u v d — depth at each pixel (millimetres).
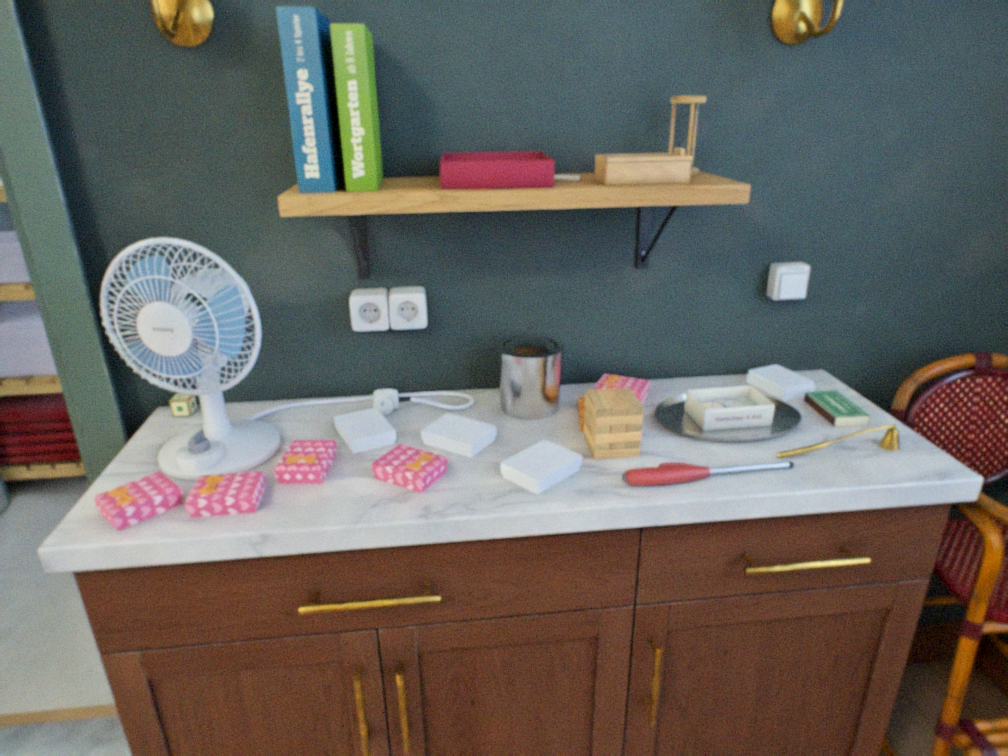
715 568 1040
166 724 1042
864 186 1268
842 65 1179
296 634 995
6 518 2435
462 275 1245
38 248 1082
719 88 1170
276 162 1133
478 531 939
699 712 1169
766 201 1257
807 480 1007
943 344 1421
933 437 1351
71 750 1556
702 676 1136
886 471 1028
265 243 1182
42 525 2393
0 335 2392
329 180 973
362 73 929
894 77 1197
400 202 969
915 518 1048
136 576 926
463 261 1235
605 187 1005
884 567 1079
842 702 1202
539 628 1045
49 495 2575
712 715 1176
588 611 1044
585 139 1177
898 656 1163
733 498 968
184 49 1055
